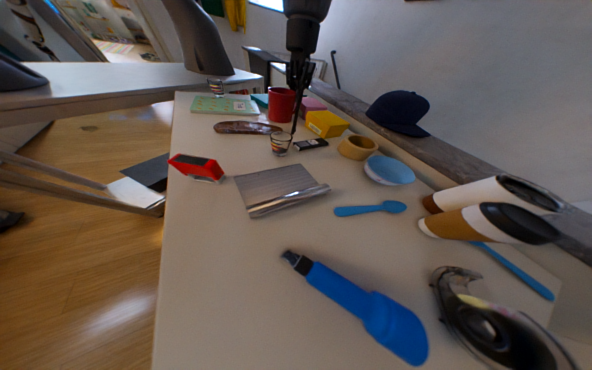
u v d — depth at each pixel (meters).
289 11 0.245
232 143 0.305
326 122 0.350
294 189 0.241
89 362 0.447
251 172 0.254
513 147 0.749
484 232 0.154
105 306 0.532
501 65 0.701
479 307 0.128
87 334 0.482
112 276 0.592
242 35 1.764
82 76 0.400
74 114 0.341
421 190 0.298
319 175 0.279
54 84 0.344
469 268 0.194
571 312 0.219
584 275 0.199
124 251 0.656
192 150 0.269
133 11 1.887
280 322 0.128
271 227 0.189
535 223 0.141
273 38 1.889
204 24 0.499
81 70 0.428
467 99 0.832
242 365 0.108
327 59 1.650
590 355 0.217
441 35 0.838
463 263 0.197
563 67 0.582
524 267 0.209
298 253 0.171
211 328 0.119
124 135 1.208
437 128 0.993
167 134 1.313
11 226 0.651
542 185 0.712
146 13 1.391
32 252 0.603
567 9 0.543
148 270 0.624
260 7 1.605
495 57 0.708
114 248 0.658
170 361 0.104
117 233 0.702
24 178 0.339
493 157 0.818
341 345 0.124
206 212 0.188
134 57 2.888
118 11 3.310
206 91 0.561
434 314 0.151
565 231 0.201
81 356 0.452
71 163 0.935
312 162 0.305
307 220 0.205
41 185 0.367
